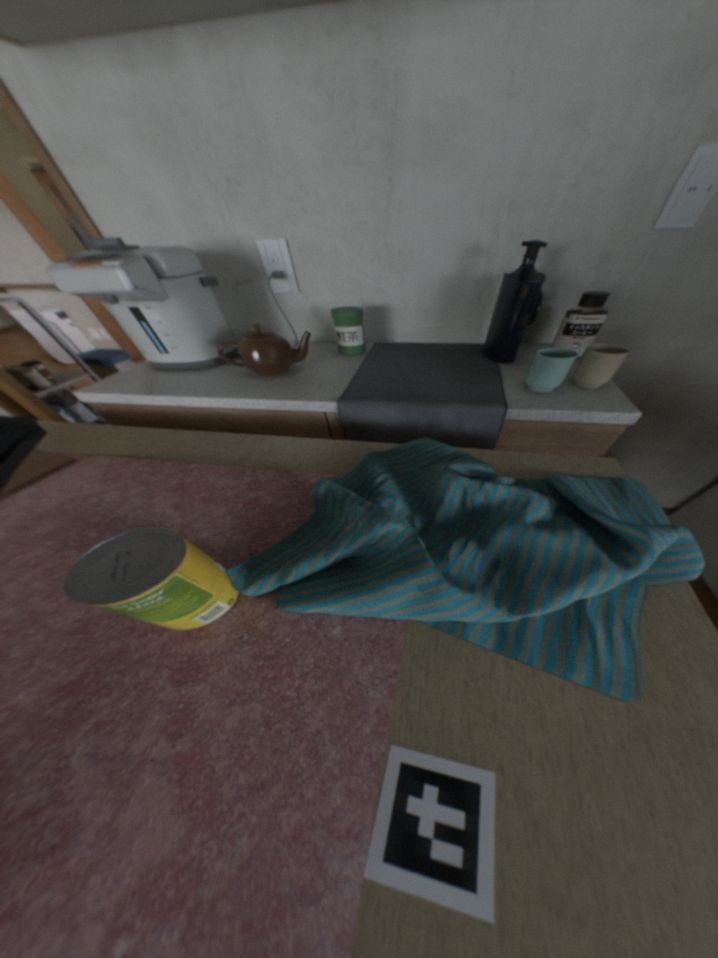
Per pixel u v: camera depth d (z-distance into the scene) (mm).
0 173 2133
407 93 493
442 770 196
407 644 256
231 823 181
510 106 490
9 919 158
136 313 609
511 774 194
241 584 285
